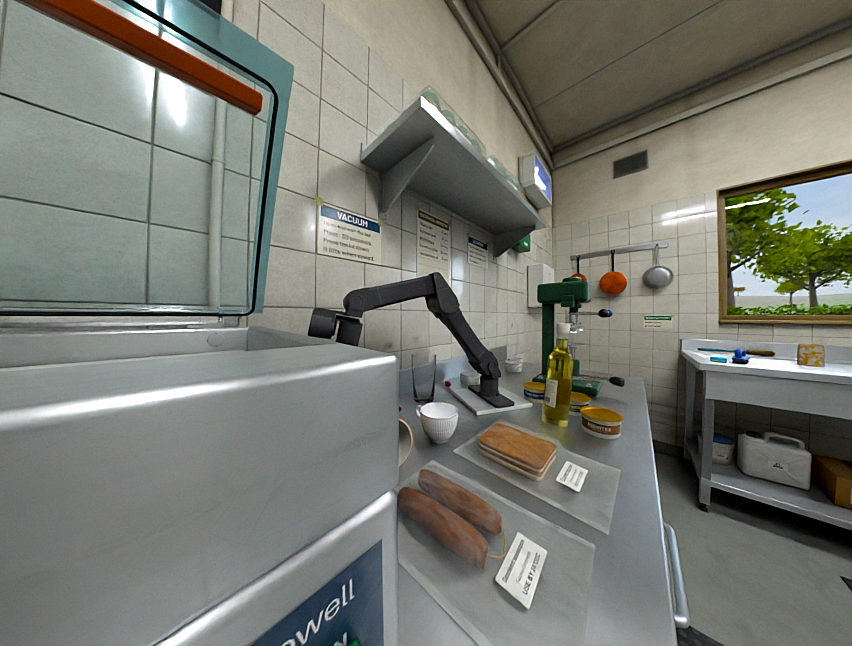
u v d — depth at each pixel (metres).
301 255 0.586
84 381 0.065
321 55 0.613
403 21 0.840
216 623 0.068
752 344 1.419
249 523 0.075
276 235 0.543
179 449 0.063
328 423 0.096
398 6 0.821
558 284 0.899
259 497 0.077
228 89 0.235
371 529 0.111
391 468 0.121
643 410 0.651
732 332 1.494
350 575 0.102
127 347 0.285
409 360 0.866
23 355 0.229
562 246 2.270
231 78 0.233
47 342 0.240
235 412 0.073
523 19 1.251
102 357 0.269
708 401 1.192
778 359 1.279
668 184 1.720
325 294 0.633
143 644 0.056
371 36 0.735
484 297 1.284
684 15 1.191
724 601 0.790
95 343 0.265
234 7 0.469
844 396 0.893
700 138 1.591
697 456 1.391
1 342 0.219
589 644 0.177
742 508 1.196
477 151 0.692
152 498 0.059
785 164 1.331
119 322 0.286
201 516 0.066
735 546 0.992
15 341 0.225
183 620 0.062
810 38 1.228
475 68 1.235
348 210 0.683
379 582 0.114
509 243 1.299
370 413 0.112
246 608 0.074
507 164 1.533
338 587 0.097
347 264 0.682
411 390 0.844
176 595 0.061
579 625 0.190
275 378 0.082
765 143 1.383
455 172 0.760
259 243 0.347
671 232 1.712
